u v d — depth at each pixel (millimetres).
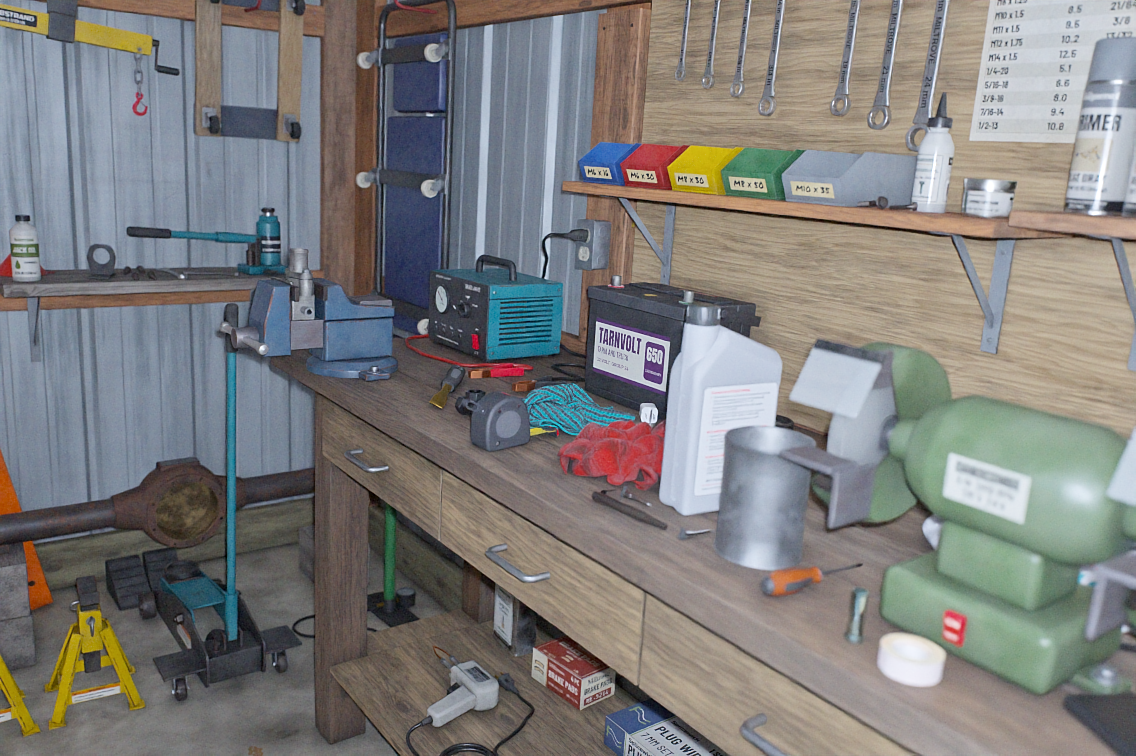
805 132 1540
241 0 2656
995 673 825
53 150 2526
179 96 2684
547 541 1293
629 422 1365
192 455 2926
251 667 2300
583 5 2001
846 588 990
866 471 926
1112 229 986
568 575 1259
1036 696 803
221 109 2715
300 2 2664
